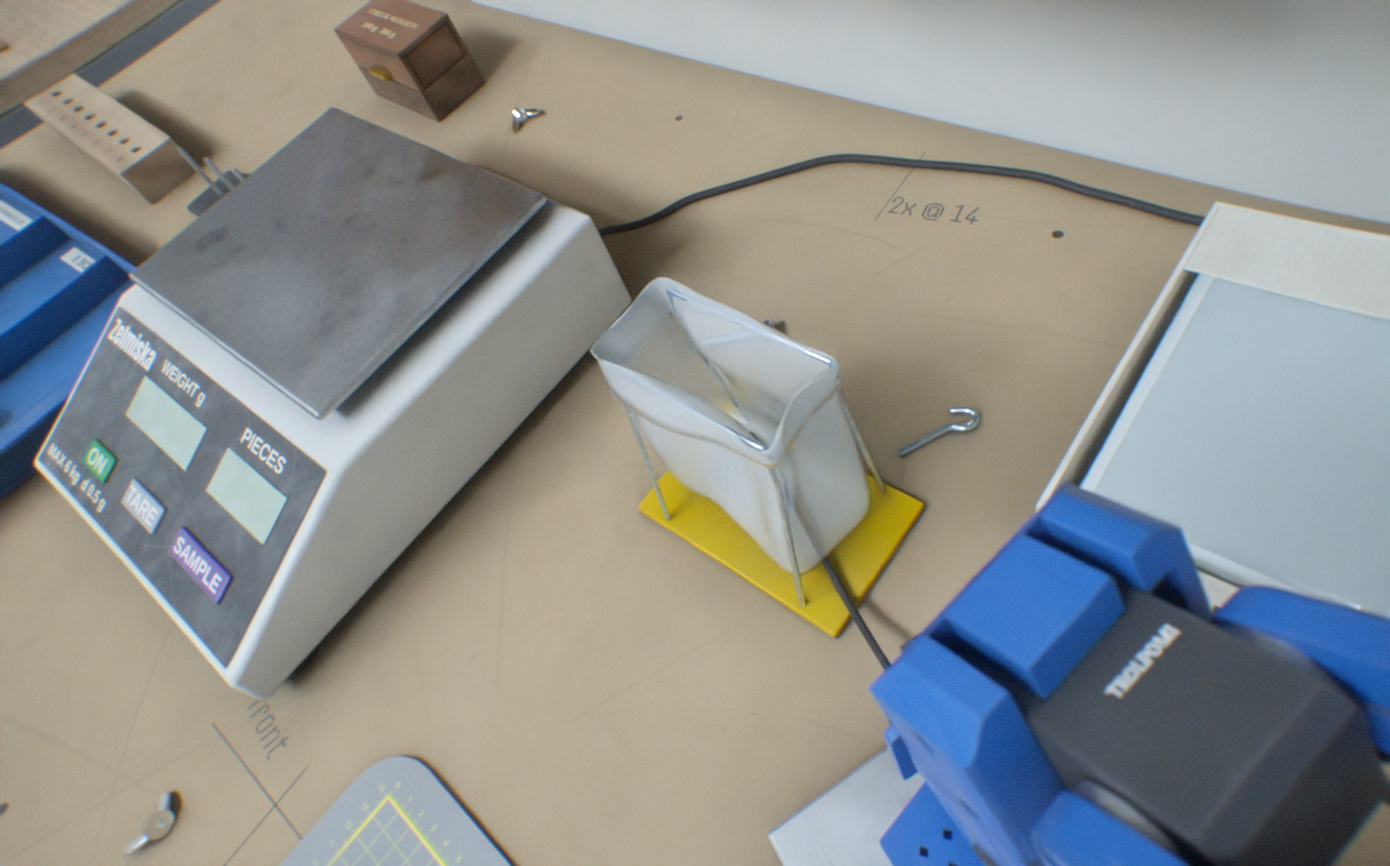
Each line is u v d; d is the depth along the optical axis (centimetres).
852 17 59.1
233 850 44.0
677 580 45.7
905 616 41.5
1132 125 52.0
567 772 41.6
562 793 41.2
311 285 50.6
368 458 45.3
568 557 48.2
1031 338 48.4
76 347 70.8
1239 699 12.3
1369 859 32.8
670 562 46.4
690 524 46.6
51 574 57.9
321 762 45.3
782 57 66.1
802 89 66.0
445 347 47.3
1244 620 13.2
